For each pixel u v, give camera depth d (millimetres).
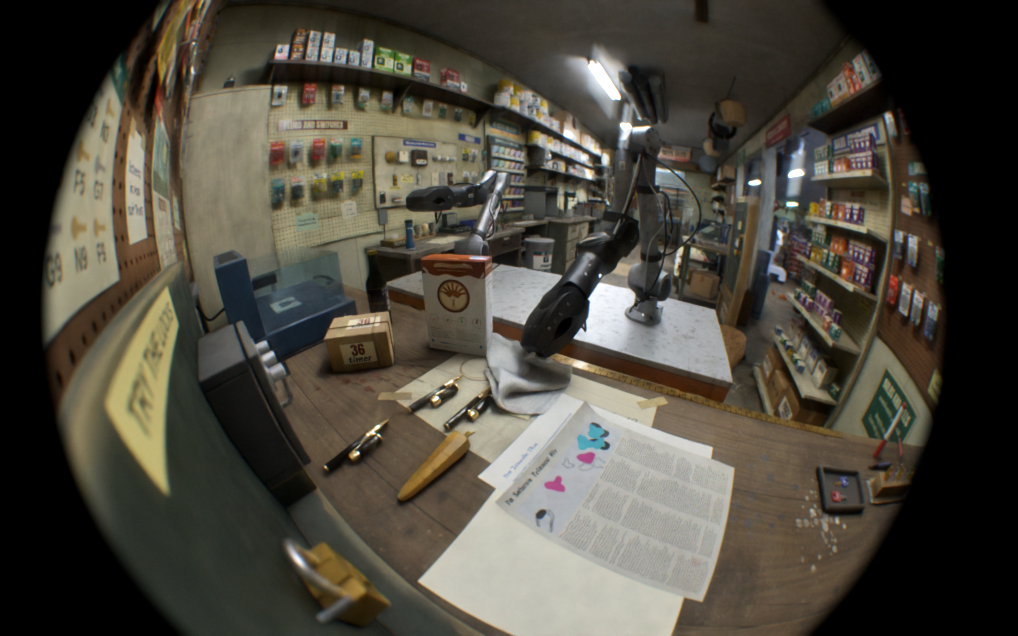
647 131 453
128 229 90
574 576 190
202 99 376
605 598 159
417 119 1918
